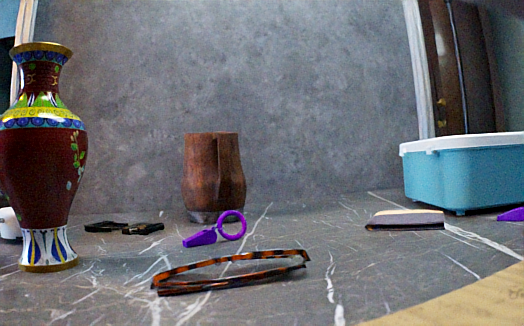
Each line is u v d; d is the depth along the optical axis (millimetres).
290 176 990
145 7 885
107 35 853
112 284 302
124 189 855
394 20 1134
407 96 1132
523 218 412
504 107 1803
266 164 970
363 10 1095
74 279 310
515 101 1720
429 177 605
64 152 333
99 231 586
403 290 253
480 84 1404
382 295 249
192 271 348
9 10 1369
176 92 904
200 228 602
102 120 844
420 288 251
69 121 344
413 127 1133
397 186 1103
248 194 952
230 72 950
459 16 1390
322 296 262
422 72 1110
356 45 1078
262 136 970
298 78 1010
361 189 1059
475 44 1411
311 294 268
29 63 335
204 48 931
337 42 1057
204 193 635
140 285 302
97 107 841
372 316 214
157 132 886
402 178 1110
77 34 827
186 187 653
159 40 895
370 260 346
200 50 927
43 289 272
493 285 203
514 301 171
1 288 258
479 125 1386
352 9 1082
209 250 438
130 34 871
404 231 464
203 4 934
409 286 259
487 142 496
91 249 445
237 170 672
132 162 864
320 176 1018
